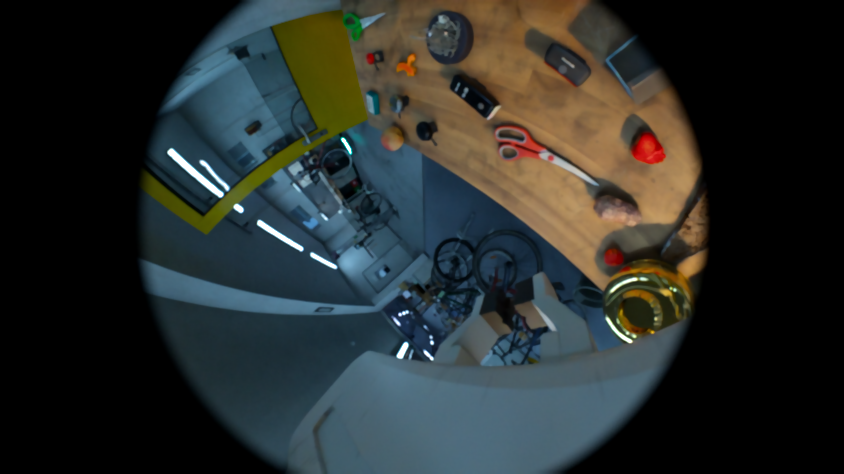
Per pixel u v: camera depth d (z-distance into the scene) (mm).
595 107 126
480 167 372
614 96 99
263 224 2559
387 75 362
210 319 535
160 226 511
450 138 380
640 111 82
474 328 63
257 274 1697
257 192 3159
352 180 4979
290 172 3617
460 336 61
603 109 119
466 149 367
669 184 86
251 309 934
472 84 216
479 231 1959
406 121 454
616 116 111
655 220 120
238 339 651
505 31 137
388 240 6419
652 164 98
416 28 210
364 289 5432
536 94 178
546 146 221
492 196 404
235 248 1526
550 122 191
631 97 76
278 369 771
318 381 1002
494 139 293
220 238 1317
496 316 62
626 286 158
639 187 127
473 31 163
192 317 415
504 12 115
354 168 4672
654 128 77
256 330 862
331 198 5302
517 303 55
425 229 3484
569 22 77
